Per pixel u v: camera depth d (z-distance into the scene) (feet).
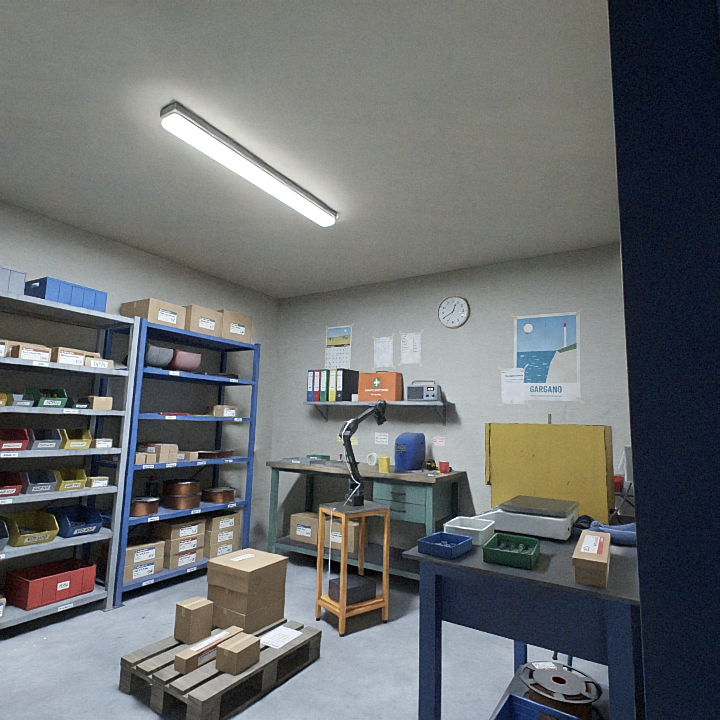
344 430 9.794
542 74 6.016
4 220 10.062
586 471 5.984
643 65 3.334
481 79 6.133
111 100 6.749
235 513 13.253
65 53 5.896
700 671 2.725
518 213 9.939
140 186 9.245
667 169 3.163
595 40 5.467
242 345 13.553
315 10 5.176
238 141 7.655
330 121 7.079
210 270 14.354
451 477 11.718
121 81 6.360
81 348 11.289
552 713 5.207
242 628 7.893
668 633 2.830
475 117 6.891
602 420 11.008
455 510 12.352
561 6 5.040
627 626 3.487
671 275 3.069
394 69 6.004
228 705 6.605
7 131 7.564
